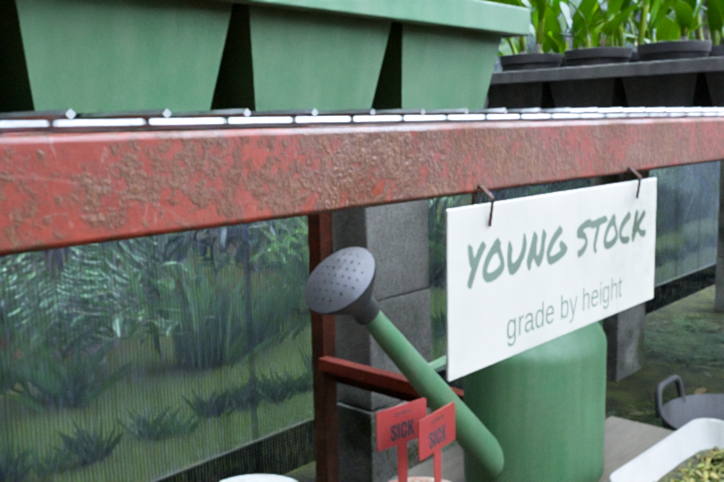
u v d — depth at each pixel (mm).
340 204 239
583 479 895
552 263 325
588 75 755
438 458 717
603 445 937
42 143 171
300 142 225
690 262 3502
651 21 901
